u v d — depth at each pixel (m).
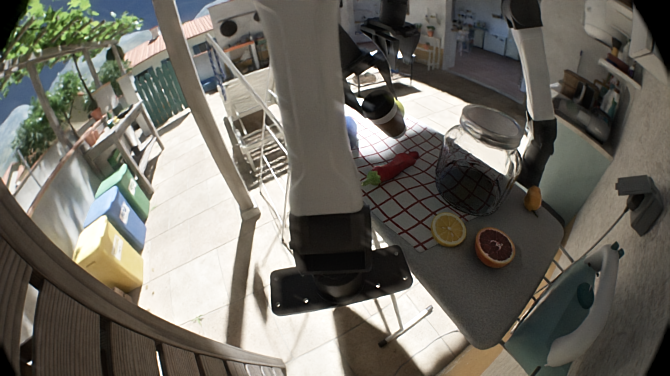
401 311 1.018
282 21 0.105
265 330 1.019
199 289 1.202
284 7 0.100
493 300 0.242
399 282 0.280
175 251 1.426
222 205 1.709
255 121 2.745
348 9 5.188
